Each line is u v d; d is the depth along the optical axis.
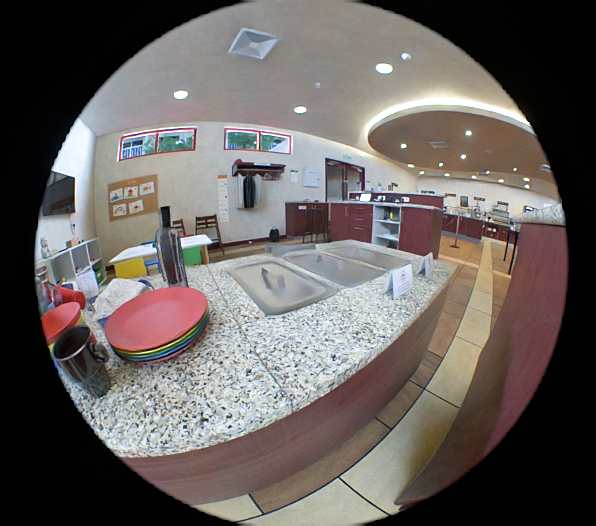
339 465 0.399
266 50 1.122
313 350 0.240
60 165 0.650
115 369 0.145
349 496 0.258
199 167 3.075
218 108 2.399
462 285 1.777
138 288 0.341
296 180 4.407
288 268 0.557
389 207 3.027
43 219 0.532
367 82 1.739
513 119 0.857
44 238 0.533
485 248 3.996
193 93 1.715
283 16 0.598
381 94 1.993
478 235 4.604
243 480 0.193
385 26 0.579
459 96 1.277
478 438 0.124
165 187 2.794
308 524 0.151
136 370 0.160
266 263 0.621
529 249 0.273
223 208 3.611
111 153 1.841
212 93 1.871
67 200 0.993
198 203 3.281
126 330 0.200
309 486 0.318
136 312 0.251
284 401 0.162
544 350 0.079
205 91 1.762
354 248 0.817
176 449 0.091
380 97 2.092
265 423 0.149
